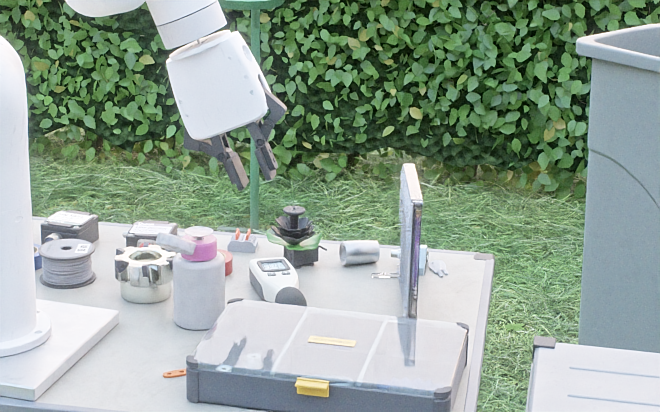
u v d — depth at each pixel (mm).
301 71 4102
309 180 4384
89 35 4226
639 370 1614
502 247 3819
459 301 1627
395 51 4023
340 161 4199
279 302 1550
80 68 4262
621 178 2360
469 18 3932
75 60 4253
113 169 4460
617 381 1584
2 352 1413
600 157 2389
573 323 3362
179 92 1516
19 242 1408
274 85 4160
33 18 4205
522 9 3916
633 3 3843
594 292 2465
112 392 1379
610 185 2383
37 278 1665
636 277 2379
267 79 4149
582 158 4070
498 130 4075
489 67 4025
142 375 1417
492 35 3911
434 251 1786
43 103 4327
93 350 1473
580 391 1557
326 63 4098
